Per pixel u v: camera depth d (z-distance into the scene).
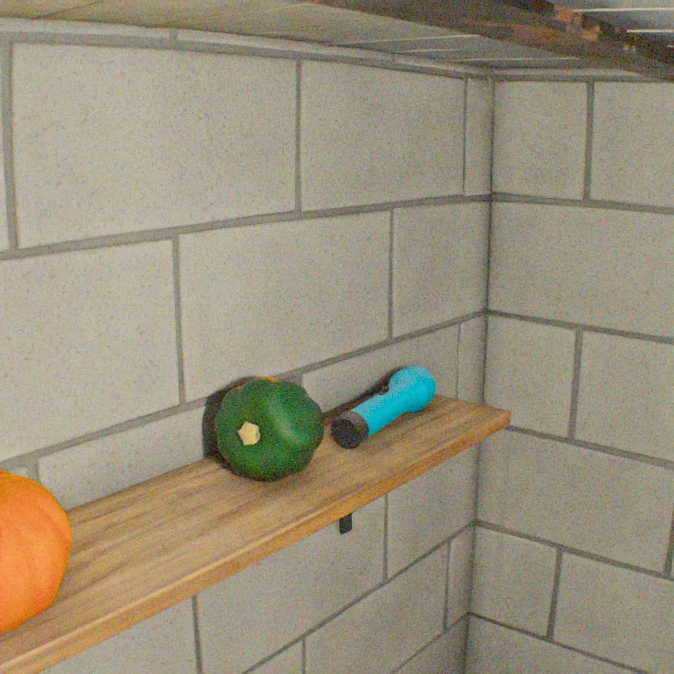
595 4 0.662
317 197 1.094
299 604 1.198
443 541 1.519
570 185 1.352
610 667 1.461
